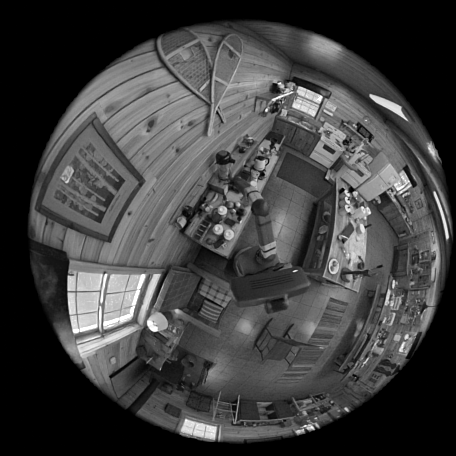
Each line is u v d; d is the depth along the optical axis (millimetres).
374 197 2327
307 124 2308
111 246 442
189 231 1174
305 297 1919
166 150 562
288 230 2272
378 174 1660
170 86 242
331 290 1948
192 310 1498
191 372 1287
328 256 1253
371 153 1731
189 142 698
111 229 411
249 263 895
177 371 1036
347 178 2688
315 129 2227
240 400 930
